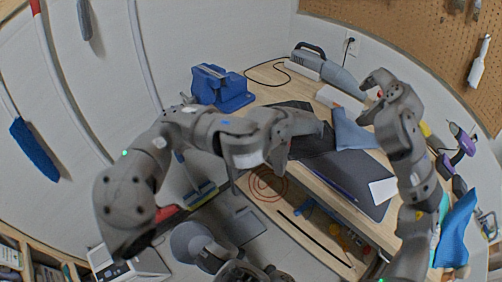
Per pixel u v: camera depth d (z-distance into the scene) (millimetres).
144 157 176
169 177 821
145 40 391
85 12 157
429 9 169
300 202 1007
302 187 533
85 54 261
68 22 147
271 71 736
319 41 699
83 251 505
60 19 116
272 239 1070
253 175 1140
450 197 269
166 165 210
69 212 396
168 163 217
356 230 415
